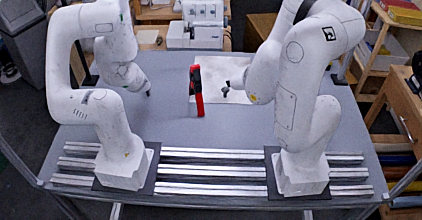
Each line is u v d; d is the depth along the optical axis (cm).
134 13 174.7
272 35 56.3
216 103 100.4
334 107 55.6
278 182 74.0
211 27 139.5
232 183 78.9
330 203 73.7
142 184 74.1
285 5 49.4
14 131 206.8
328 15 41.0
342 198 73.7
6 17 189.7
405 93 122.6
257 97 63.1
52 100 56.6
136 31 165.6
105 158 71.3
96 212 163.5
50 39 56.3
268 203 74.5
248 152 82.5
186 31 147.3
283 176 69.3
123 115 62.2
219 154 82.1
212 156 81.6
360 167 81.3
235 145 88.0
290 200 71.6
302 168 68.6
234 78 73.8
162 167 79.2
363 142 87.9
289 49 41.2
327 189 72.8
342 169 77.7
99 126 60.5
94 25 57.3
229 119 95.3
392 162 157.3
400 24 159.8
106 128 60.4
